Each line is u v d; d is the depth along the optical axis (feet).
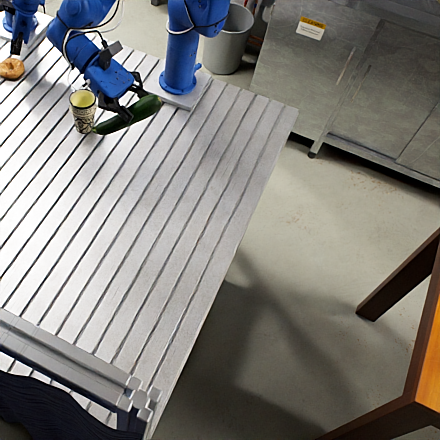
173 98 5.149
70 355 1.870
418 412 4.134
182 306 3.995
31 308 3.934
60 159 4.738
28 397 2.116
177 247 4.282
